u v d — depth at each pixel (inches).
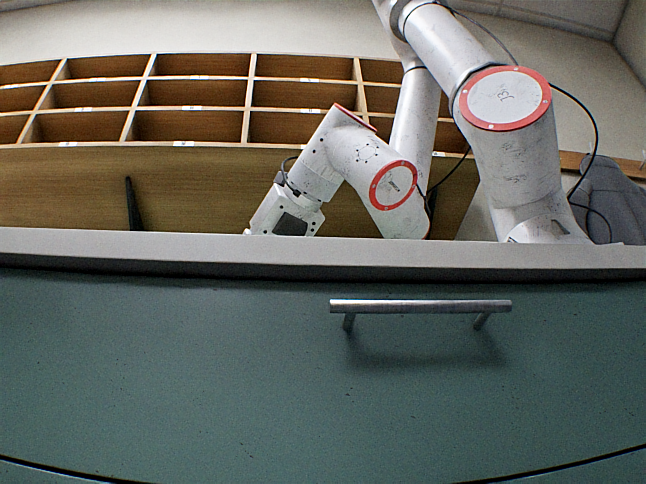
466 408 16.86
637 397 17.01
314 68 49.26
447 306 17.44
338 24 75.72
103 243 19.16
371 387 17.23
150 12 75.88
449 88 26.71
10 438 14.61
